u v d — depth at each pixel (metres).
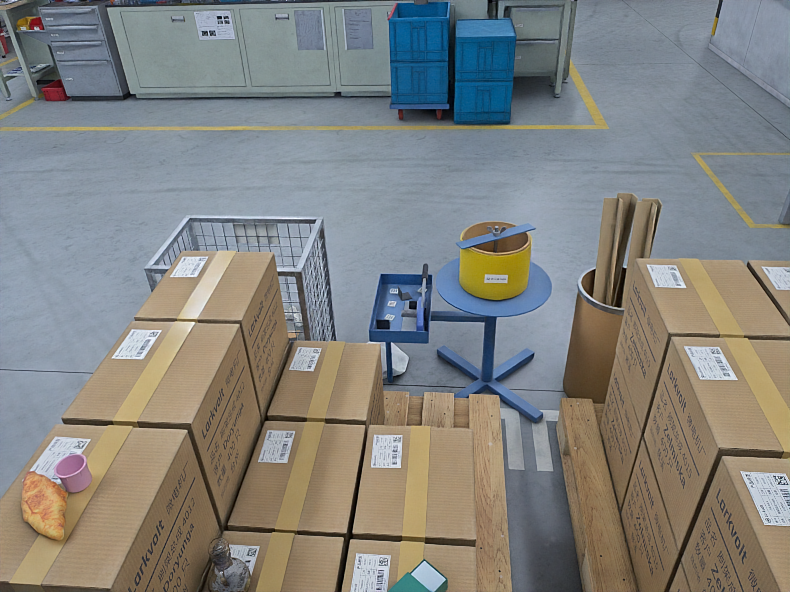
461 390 2.225
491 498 1.704
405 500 1.347
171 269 1.598
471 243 1.891
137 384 1.235
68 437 1.124
